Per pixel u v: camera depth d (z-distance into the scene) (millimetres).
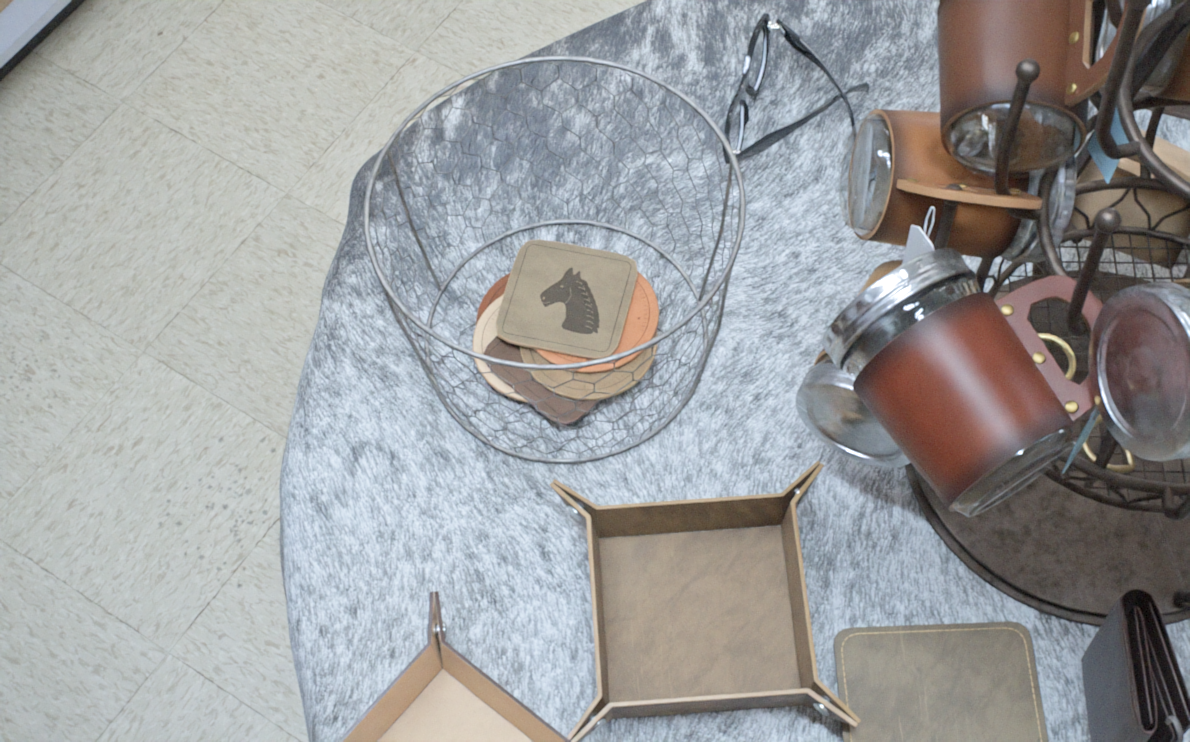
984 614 1126
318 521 1161
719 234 1180
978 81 907
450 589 1142
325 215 2345
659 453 1190
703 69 1361
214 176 2382
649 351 1211
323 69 2475
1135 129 852
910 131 979
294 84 2462
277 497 2131
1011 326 896
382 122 2424
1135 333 837
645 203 1297
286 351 2238
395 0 2539
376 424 1205
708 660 1110
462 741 1086
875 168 1048
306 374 1239
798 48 1324
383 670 1114
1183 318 801
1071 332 908
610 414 1206
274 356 2234
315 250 2317
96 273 2304
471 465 1188
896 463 1107
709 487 1176
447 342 1040
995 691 1084
